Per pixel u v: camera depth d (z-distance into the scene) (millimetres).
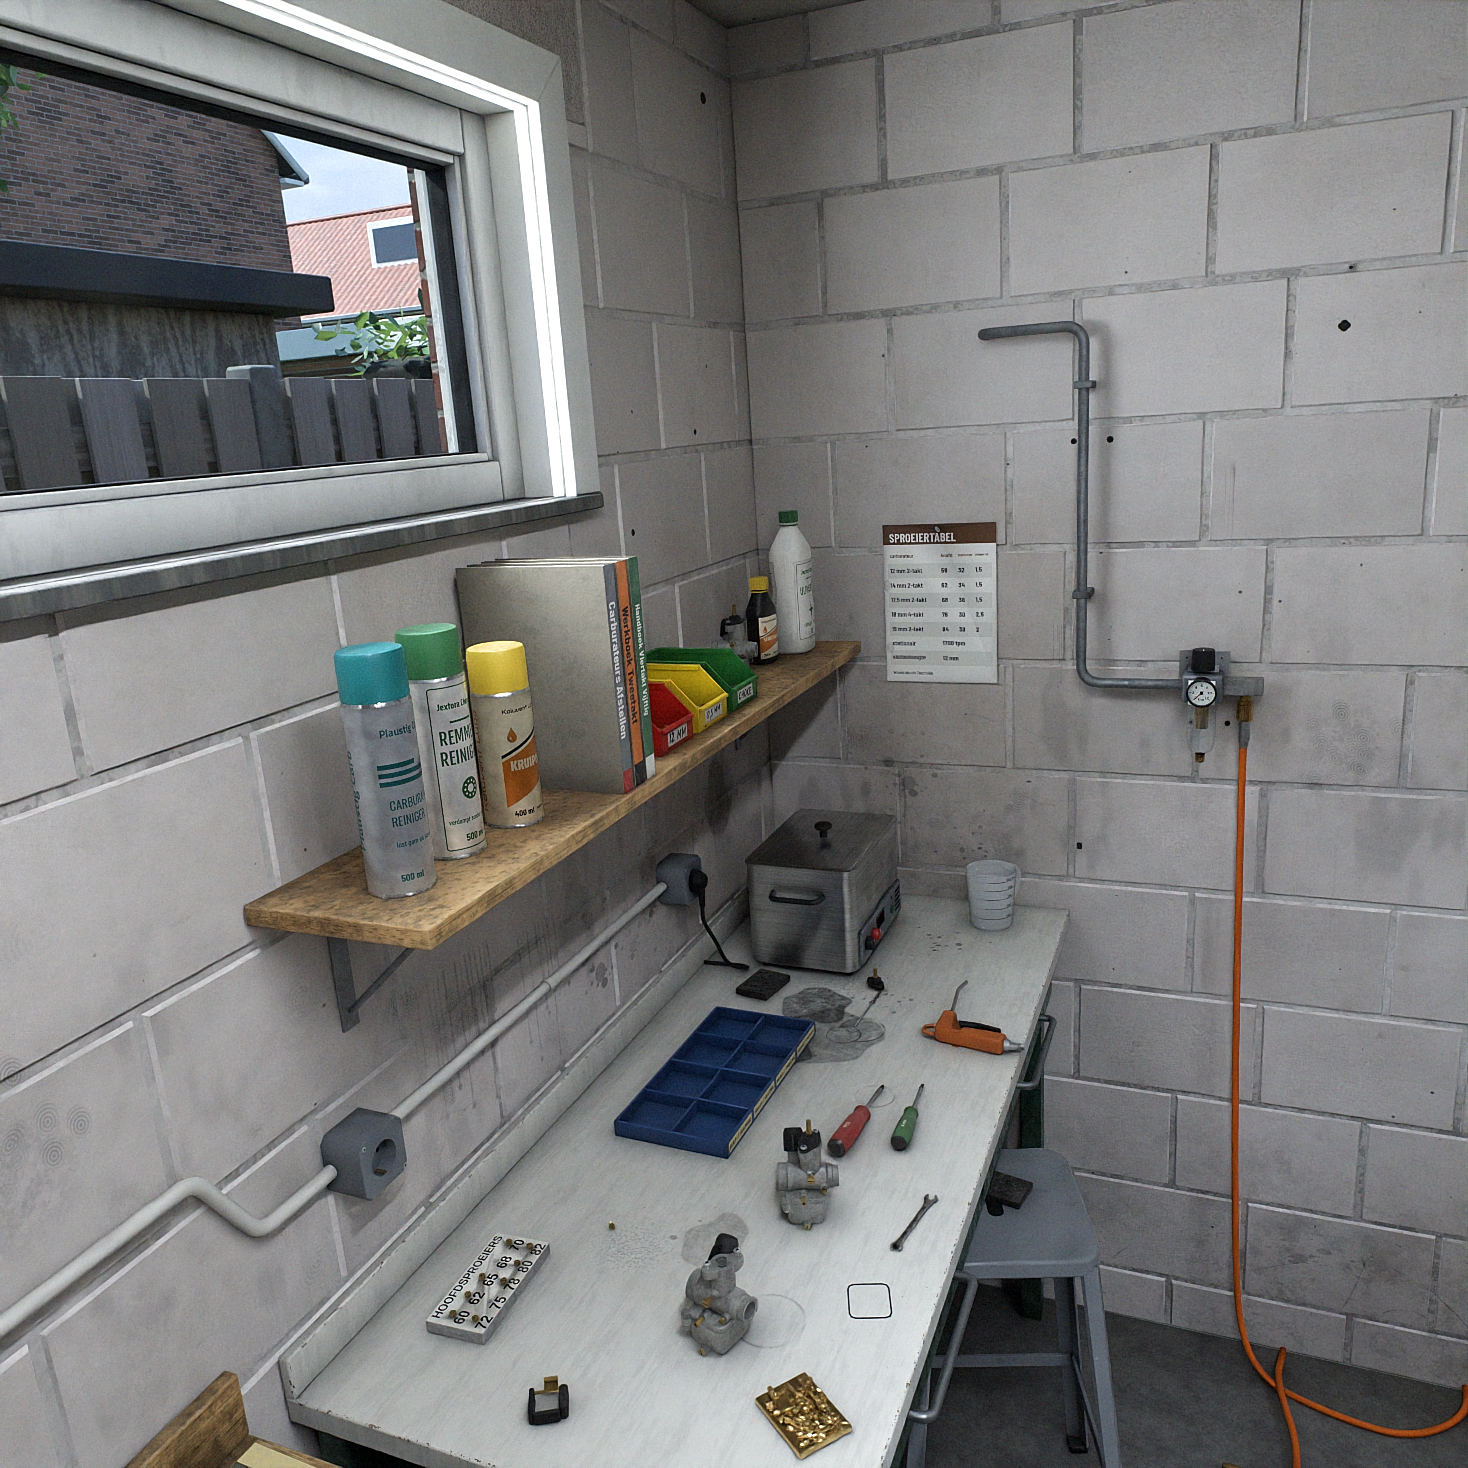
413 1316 1317
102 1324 1016
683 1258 1380
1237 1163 2195
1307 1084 2174
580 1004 1751
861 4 1990
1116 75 1874
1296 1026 2155
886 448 2168
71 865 970
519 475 1653
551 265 1570
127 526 1075
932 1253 1361
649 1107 1682
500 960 1552
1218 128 1840
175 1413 1092
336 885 1172
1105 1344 1719
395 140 1403
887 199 2055
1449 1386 2223
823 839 2118
